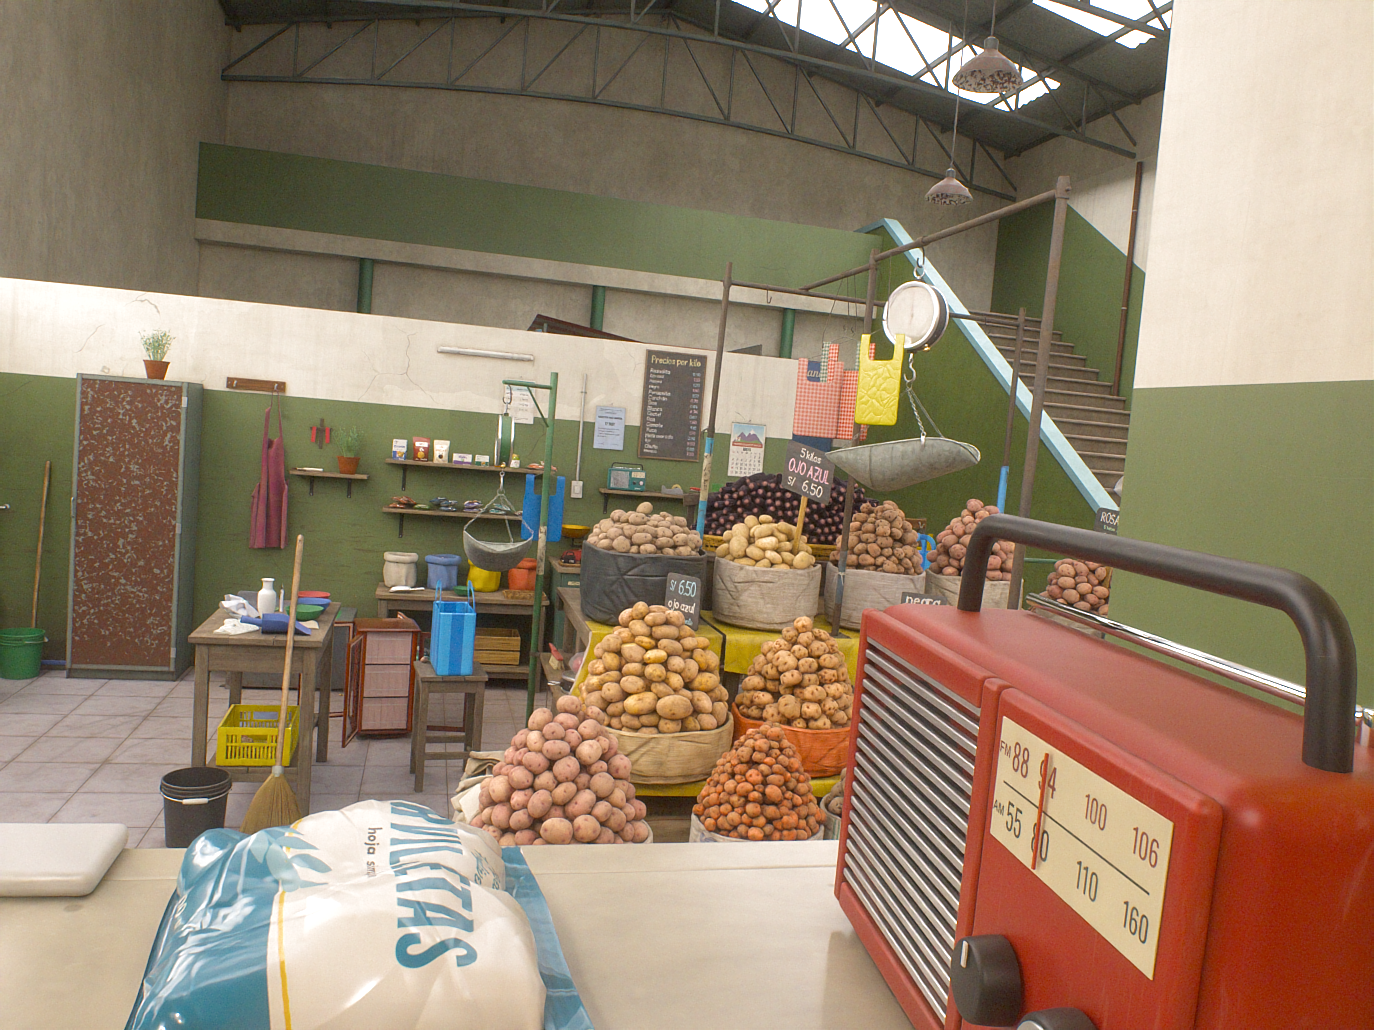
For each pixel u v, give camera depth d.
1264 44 0.546
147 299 6.495
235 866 0.363
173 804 3.955
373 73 14.203
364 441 6.903
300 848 0.372
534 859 0.516
